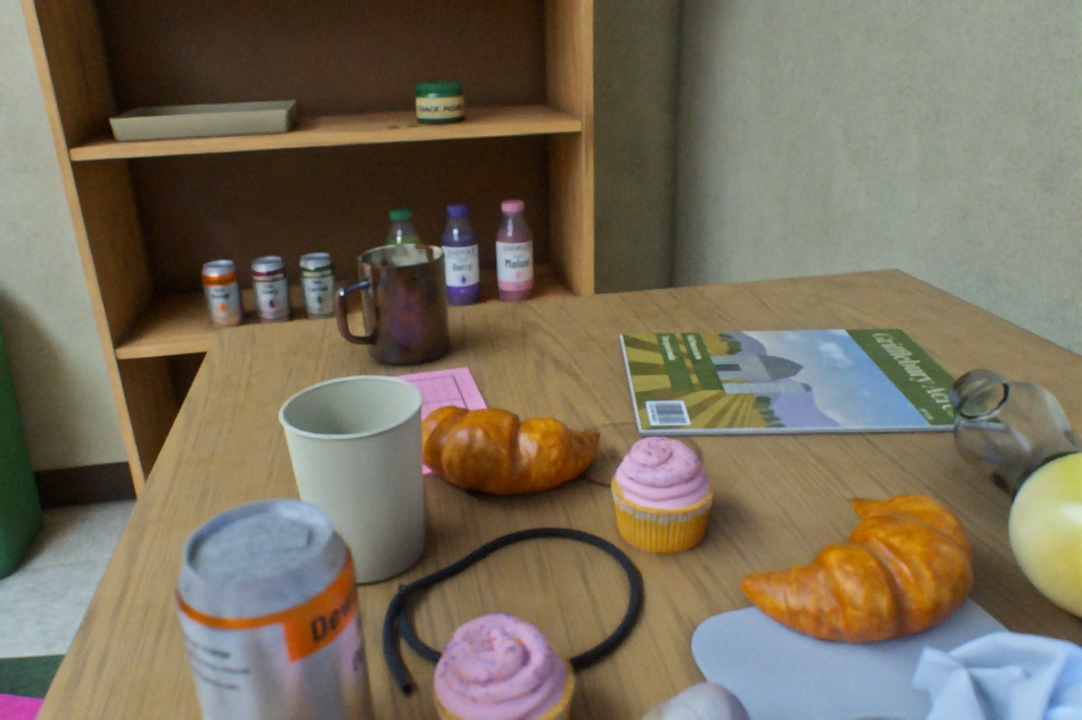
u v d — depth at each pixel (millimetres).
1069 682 338
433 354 789
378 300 762
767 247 1506
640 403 683
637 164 1922
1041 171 862
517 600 465
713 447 621
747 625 437
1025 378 716
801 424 640
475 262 1661
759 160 1504
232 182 1769
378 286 756
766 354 771
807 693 392
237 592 292
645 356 775
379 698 401
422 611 459
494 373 762
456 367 778
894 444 616
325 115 1747
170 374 1884
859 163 1190
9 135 1666
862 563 406
